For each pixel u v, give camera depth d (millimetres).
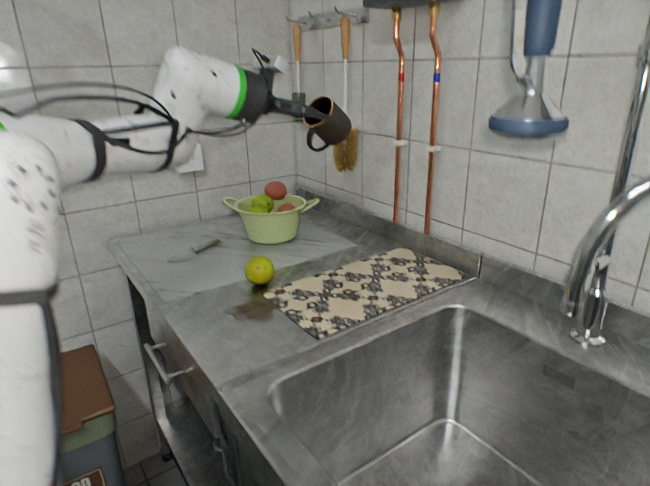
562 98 868
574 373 806
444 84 1085
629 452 753
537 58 506
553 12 485
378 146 1327
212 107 836
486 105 1005
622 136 798
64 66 1221
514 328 896
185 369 943
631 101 701
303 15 1481
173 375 945
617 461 773
